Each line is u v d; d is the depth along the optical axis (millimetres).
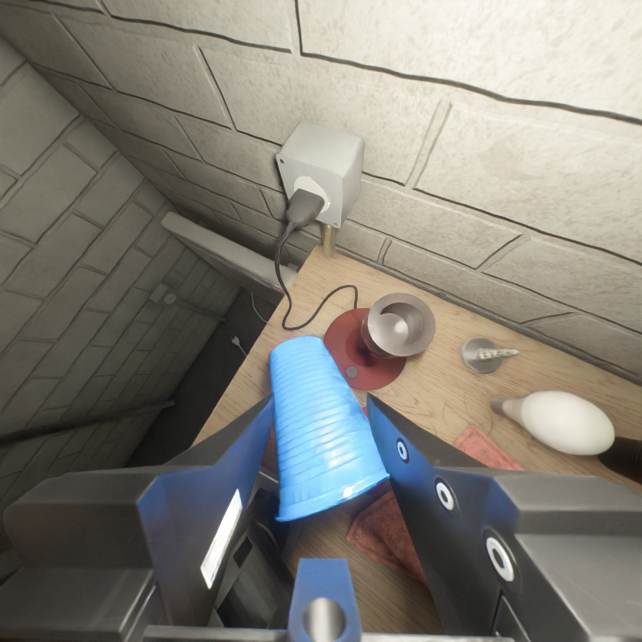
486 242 208
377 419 97
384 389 308
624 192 129
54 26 249
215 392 1084
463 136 144
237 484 75
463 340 311
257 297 1186
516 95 117
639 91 97
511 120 126
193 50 188
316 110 180
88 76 300
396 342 159
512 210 170
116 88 292
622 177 124
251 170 299
